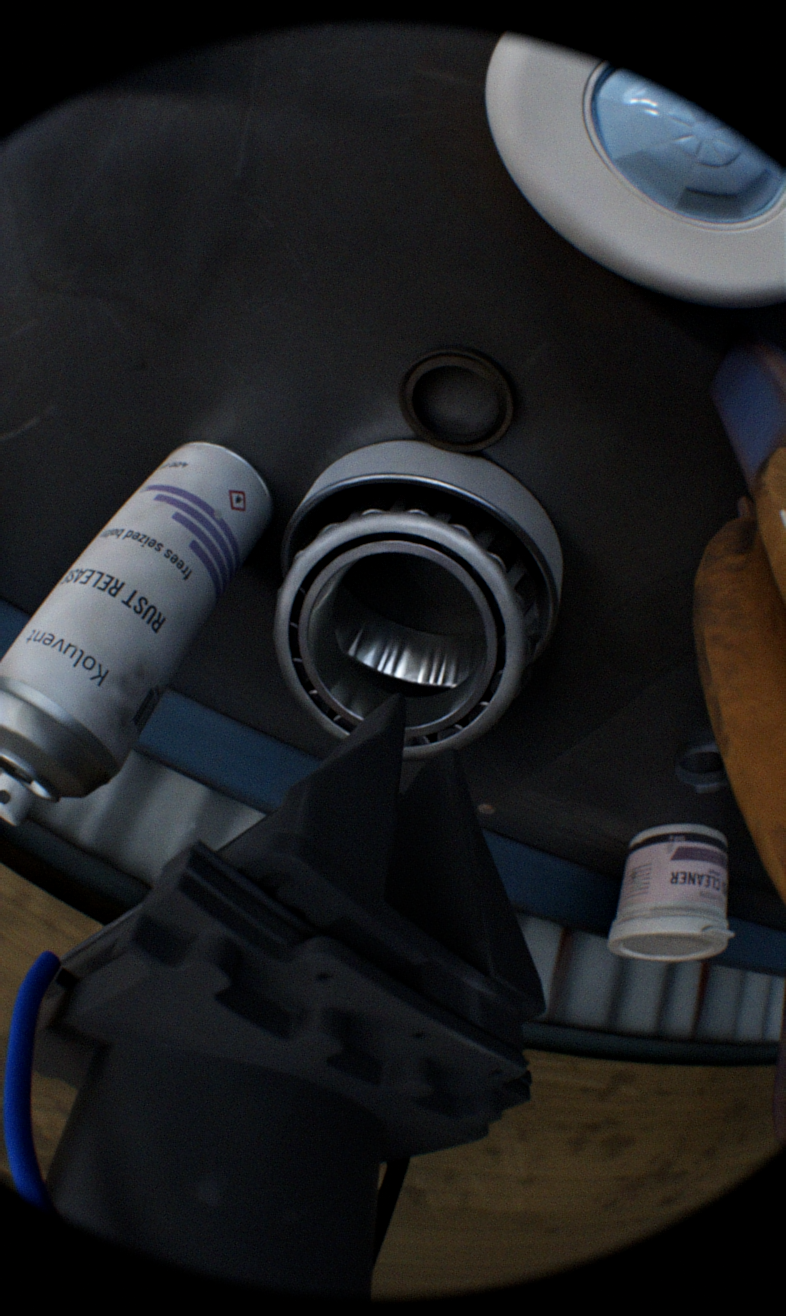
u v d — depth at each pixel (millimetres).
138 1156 51
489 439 213
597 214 105
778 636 67
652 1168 320
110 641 194
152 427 261
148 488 239
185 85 117
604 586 256
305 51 104
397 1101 74
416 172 140
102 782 199
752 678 70
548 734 357
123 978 70
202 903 66
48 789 180
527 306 170
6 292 206
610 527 231
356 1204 57
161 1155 52
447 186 142
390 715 140
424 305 182
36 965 80
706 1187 306
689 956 378
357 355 206
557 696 326
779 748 64
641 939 367
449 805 142
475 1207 284
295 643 252
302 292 189
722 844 379
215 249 180
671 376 170
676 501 209
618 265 116
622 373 177
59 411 266
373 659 310
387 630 318
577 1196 298
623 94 71
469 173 136
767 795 63
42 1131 236
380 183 147
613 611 265
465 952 102
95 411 261
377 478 215
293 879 77
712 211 90
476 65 99
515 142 96
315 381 220
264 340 210
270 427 245
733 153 69
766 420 119
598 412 193
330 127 131
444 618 307
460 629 309
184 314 207
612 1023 488
